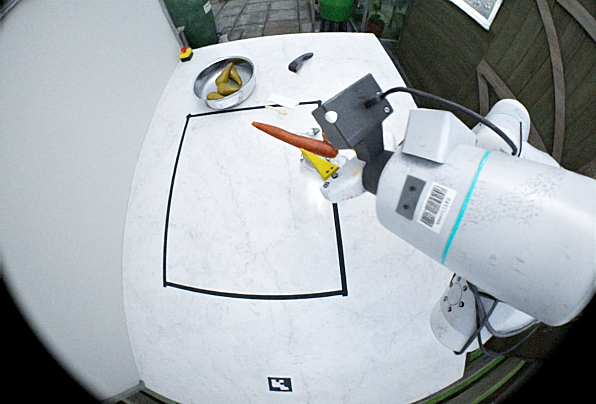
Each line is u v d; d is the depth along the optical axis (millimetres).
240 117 756
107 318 228
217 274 461
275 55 967
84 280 226
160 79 842
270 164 649
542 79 428
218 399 185
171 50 920
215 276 457
